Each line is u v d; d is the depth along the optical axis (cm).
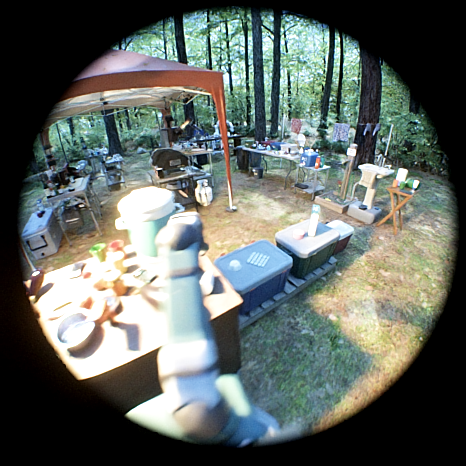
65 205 239.7
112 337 66.6
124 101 414.3
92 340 64.8
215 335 83.7
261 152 448.2
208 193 359.5
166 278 36.9
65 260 237.4
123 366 59.0
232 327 88.6
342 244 230.0
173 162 297.0
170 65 233.3
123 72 179.9
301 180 484.7
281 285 168.9
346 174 335.2
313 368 127.2
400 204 247.8
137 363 64.3
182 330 33.4
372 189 286.7
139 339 66.5
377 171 257.6
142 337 67.2
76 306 77.9
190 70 215.7
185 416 27.8
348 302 173.7
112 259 95.6
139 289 80.5
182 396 29.3
